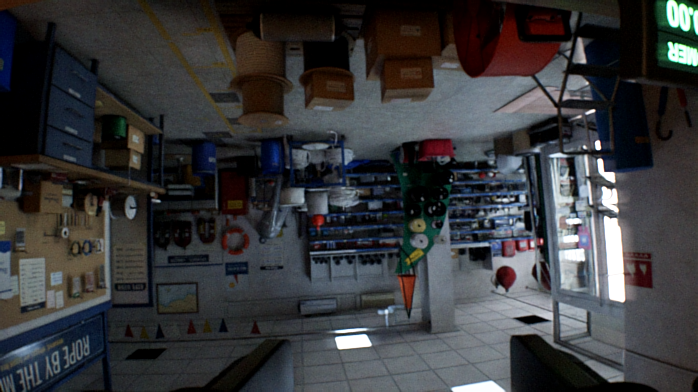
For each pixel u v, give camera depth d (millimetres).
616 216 2878
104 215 3480
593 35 1986
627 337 2592
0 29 1558
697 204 2024
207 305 7311
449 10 1963
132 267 3600
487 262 8040
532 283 8378
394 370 4587
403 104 3847
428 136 5420
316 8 1809
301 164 5162
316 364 4921
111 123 2971
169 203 6952
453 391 3850
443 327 6082
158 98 3256
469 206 8311
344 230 7538
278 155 5045
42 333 2376
